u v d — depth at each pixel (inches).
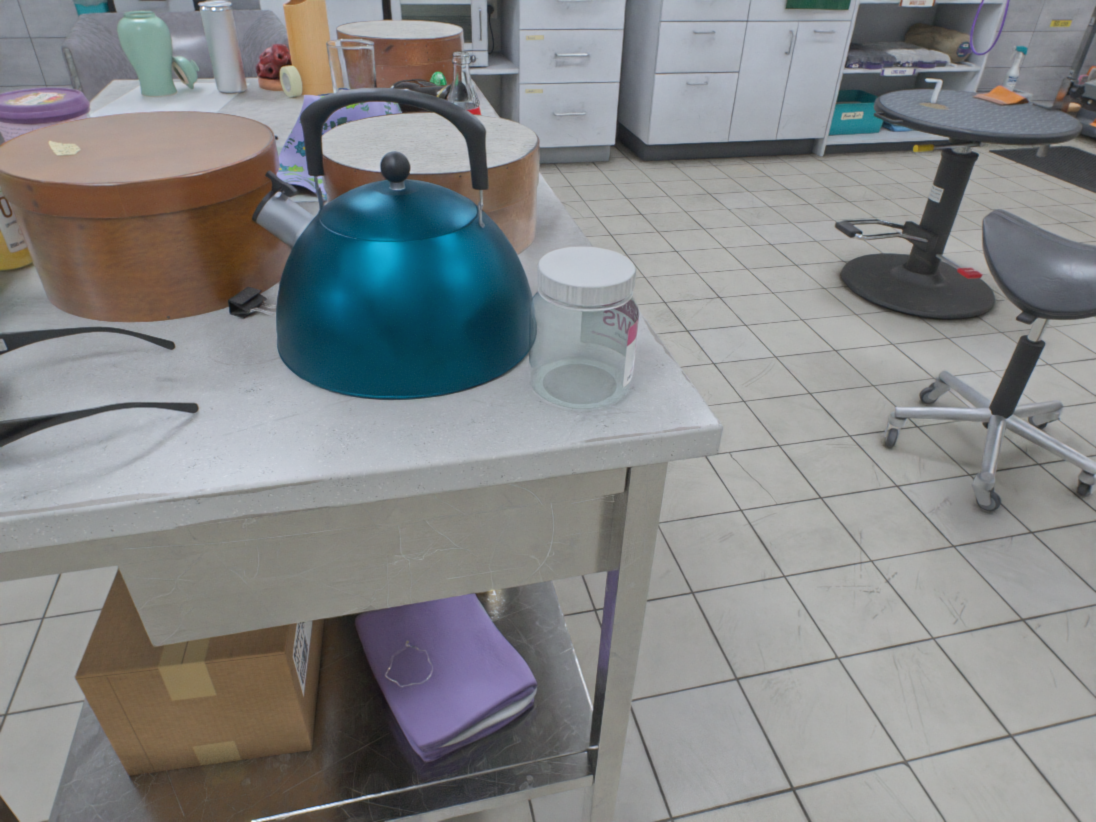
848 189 142.54
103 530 20.55
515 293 26.02
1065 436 78.14
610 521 28.84
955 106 94.27
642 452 23.74
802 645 55.31
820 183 145.03
